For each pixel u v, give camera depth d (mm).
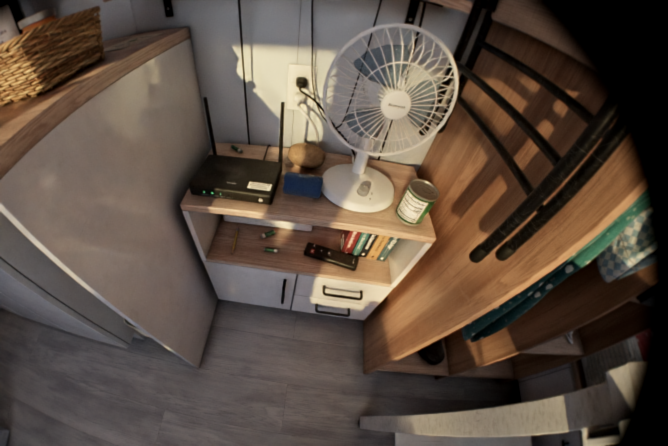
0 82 210
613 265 220
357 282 724
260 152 664
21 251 422
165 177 522
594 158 150
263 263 732
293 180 523
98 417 823
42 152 227
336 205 555
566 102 174
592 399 147
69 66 255
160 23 442
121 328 826
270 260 738
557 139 225
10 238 391
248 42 477
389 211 550
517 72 277
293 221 545
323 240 781
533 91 252
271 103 602
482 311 380
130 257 445
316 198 566
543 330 472
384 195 542
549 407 199
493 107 353
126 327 856
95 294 375
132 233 441
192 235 648
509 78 299
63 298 558
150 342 994
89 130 290
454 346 840
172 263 623
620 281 280
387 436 815
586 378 530
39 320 850
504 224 262
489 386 890
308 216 534
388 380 925
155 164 474
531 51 234
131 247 444
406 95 335
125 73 322
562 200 201
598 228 178
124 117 352
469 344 759
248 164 581
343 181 556
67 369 911
